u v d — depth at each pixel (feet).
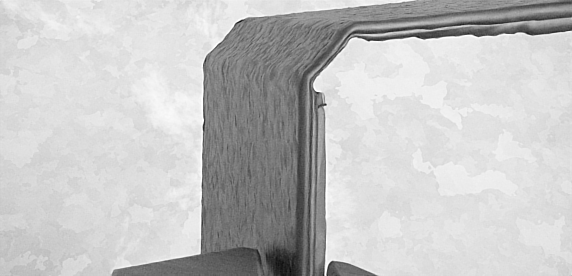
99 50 1.523
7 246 1.390
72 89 1.494
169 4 1.561
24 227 1.402
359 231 1.417
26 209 1.413
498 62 1.538
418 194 1.443
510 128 1.492
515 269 1.401
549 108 1.508
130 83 1.501
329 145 1.470
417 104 1.503
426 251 1.408
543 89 1.521
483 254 1.409
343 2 1.573
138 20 1.547
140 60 1.518
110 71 1.508
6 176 1.433
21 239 1.395
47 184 1.430
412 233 1.418
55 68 1.507
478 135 1.485
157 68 1.513
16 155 1.447
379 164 1.460
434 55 1.539
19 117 1.472
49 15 1.545
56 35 1.531
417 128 1.487
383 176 1.453
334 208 1.430
